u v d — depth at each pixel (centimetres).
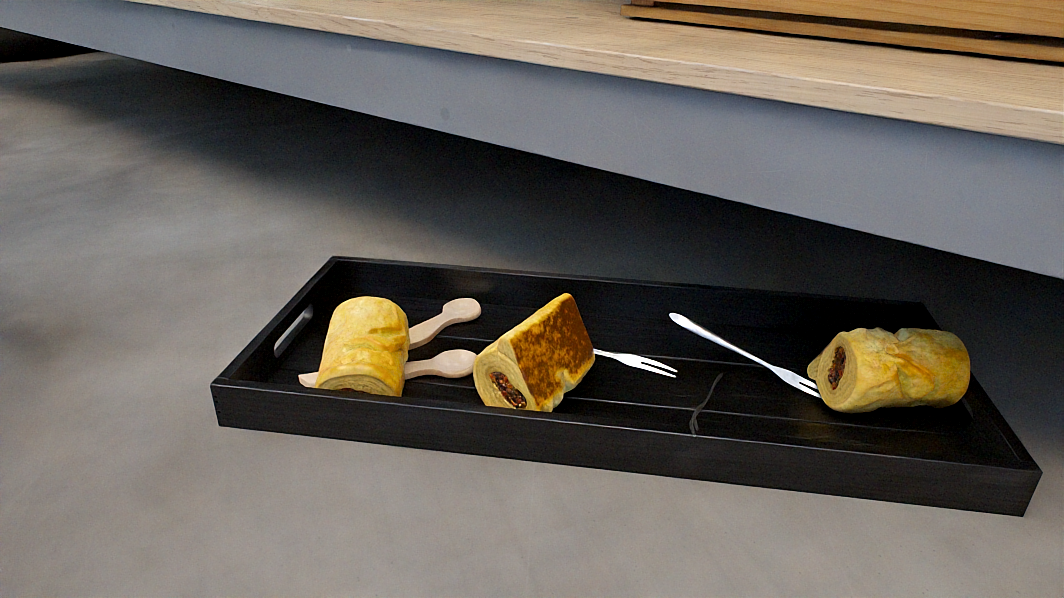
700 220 88.3
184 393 54.8
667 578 40.1
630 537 42.8
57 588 38.9
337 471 47.4
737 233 84.8
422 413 48.1
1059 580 40.5
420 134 121.0
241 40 74.9
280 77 73.1
